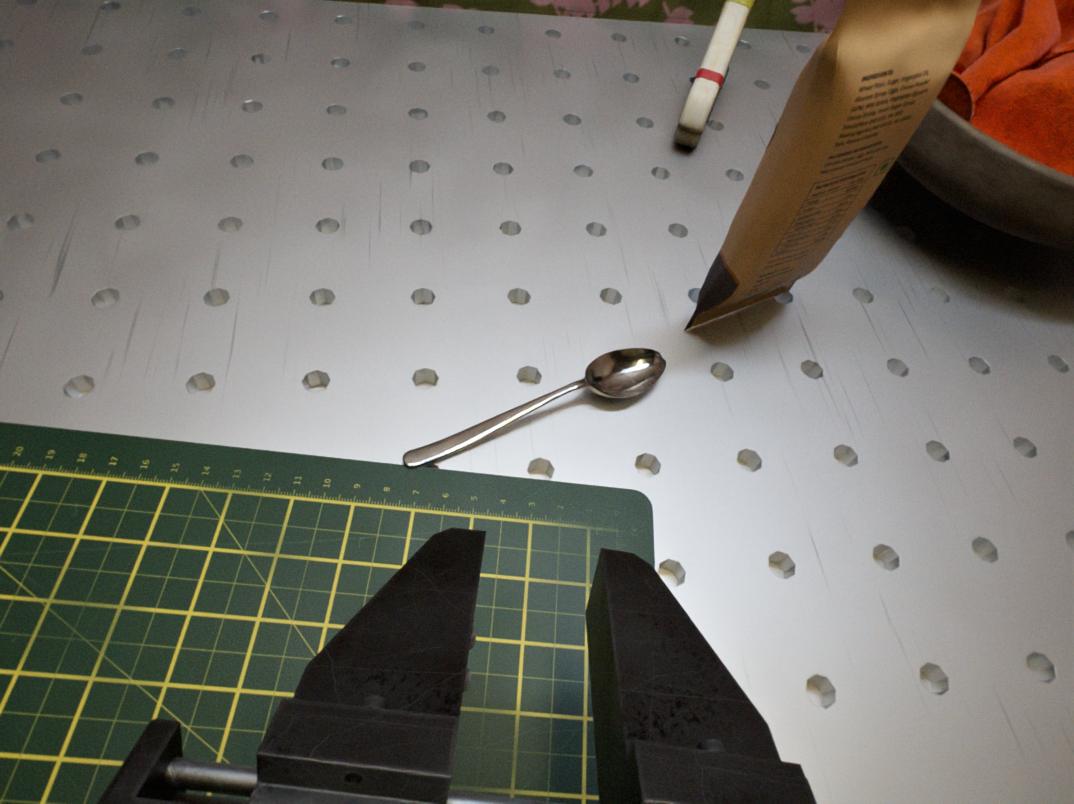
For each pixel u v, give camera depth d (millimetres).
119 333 317
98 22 444
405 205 387
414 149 414
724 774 127
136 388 303
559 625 266
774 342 365
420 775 117
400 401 316
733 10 424
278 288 343
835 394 351
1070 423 360
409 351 332
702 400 338
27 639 241
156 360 312
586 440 317
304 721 123
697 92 417
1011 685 279
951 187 374
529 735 244
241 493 279
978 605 296
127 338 316
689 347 356
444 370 329
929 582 300
